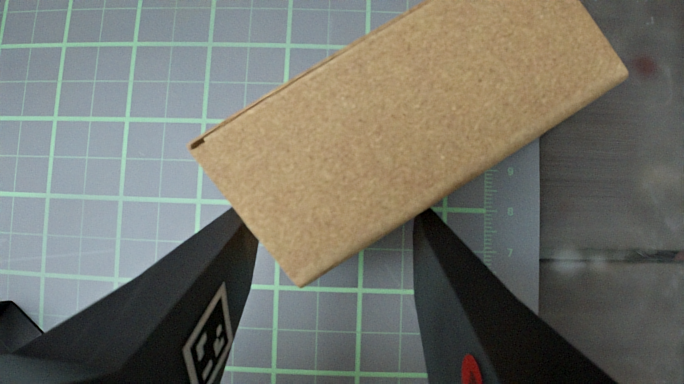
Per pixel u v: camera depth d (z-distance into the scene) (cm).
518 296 14.5
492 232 14.7
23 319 14.0
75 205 14.6
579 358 6.2
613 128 15.4
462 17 7.9
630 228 15.1
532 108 7.8
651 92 15.5
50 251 14.4
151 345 6.5
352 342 14.3
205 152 7.7
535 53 7.9
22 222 14.5
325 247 7.6
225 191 7.6
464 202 14.7
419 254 9.9
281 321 14.3
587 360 6.2
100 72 15.0
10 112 14.8
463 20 7.9
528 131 7.8
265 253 14.5
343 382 14.2
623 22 15.7
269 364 14.2
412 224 14.7
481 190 14.8
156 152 14.7
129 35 15.1
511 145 7.8
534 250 14.6
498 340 6.6
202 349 8.2
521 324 6.9
